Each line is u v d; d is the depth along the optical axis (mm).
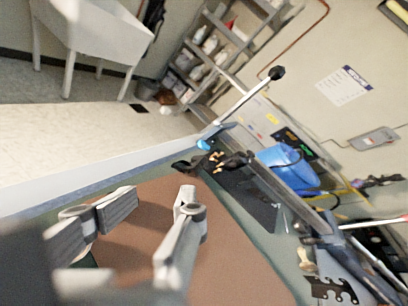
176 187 262
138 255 169
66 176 206
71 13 803
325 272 426
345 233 2296
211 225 255
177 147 391
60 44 1312
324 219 489
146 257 172
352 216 2298
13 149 858
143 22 1493
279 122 1513
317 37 1635
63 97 1248
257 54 1950
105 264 149
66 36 903
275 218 388
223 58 1867
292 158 1113
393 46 1431
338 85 1723
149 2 1371
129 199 116
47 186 187
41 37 1204
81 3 778
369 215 2181
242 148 434
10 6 984
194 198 102
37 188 181
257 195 393
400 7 1288
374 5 1379
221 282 204
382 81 1559
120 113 1559
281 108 2096
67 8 791
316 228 438
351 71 1627
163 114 2037
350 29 1506
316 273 343
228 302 194
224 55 1841
